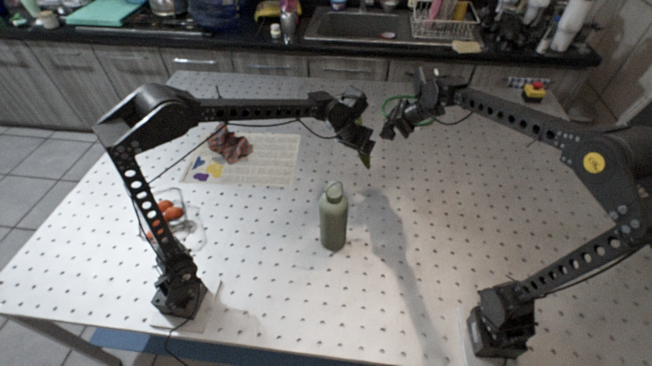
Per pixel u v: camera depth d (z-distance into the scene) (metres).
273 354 1.223
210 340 0.804
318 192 1.125
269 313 0.845
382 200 1.097
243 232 1.017
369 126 1.372
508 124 0.568
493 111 0.597
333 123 0.799
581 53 1.603
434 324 0.821
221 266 0.938
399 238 0.995
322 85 1.599
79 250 0.980
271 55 1.801
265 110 0.649
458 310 0.831
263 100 0.661
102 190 1.144
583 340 0.791
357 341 0.796
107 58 1.960
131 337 1.271
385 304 0.857
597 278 0.899
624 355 0.767
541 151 1.253
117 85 2.101
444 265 0.931
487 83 1.750
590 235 0.993
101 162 1.242
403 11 1.994
